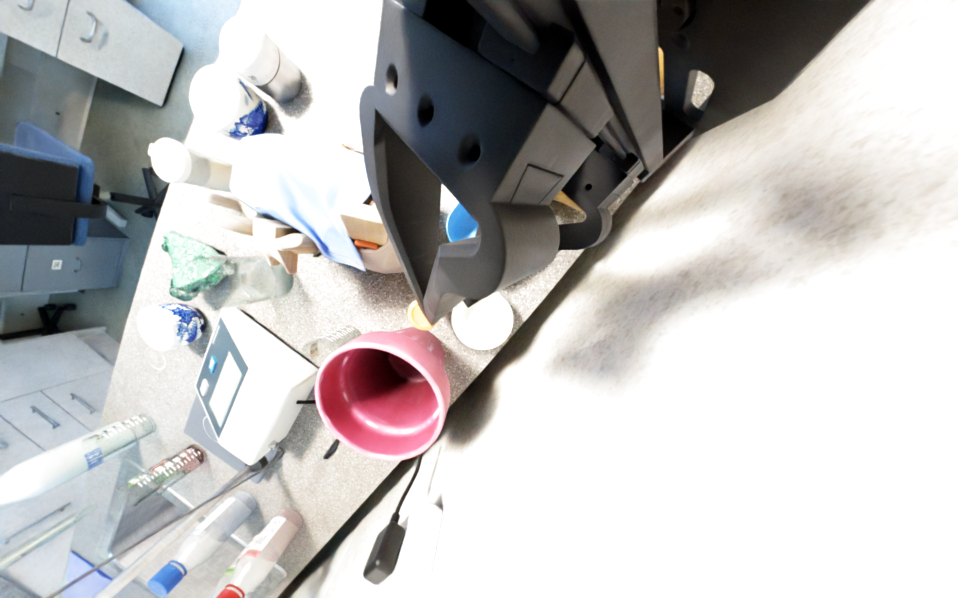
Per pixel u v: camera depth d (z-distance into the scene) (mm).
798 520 64
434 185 60
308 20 258
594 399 173
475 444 290
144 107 1194
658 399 129
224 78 251
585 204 69
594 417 161
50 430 1046
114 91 1192
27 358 1170
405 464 500
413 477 292
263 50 221
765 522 69
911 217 81
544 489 155
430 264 77
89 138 1262
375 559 191
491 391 367
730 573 68
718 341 120
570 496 135
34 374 1145
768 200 144
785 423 79
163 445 423
